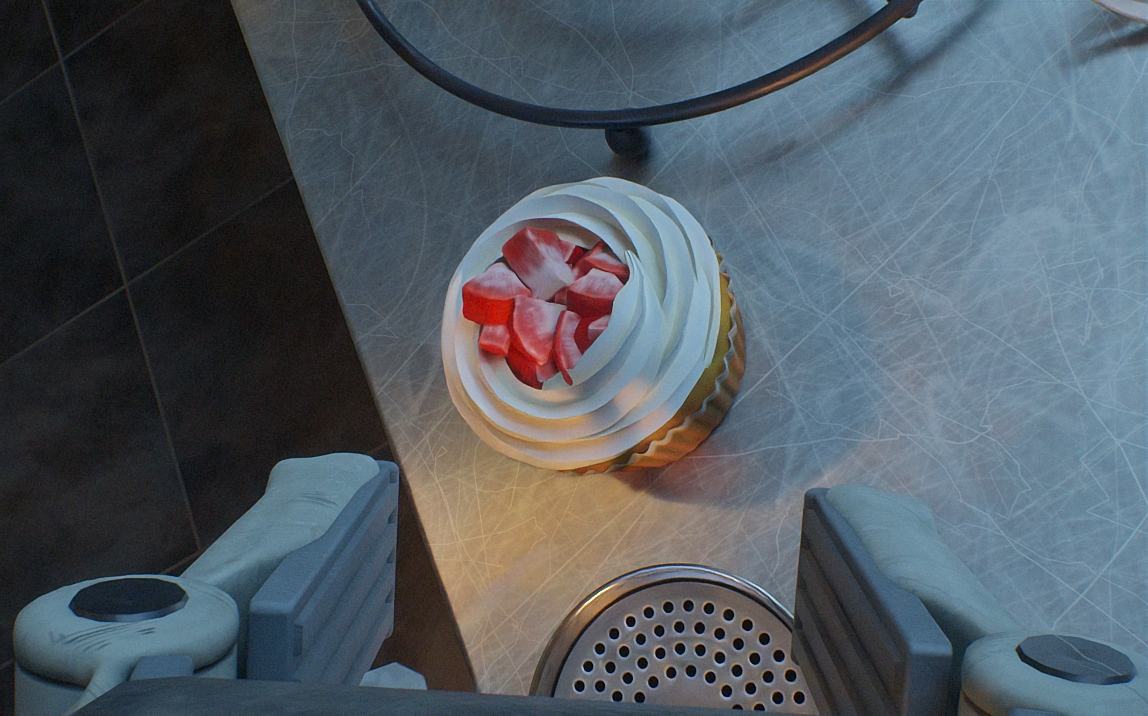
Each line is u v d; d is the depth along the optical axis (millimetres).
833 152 322
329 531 127
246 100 1586
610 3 359
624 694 215
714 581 212
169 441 1503
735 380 311
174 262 1568
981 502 287
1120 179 293
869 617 118
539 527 329
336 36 396
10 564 1552
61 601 104
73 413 1572
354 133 384
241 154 1568
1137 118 295
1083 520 278
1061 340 289
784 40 335
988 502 287
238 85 1597
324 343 1451
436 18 382
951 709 115
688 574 213
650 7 354
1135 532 274
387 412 355
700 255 292
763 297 320
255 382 1475
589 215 296
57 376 1597
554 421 286
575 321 285
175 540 1465
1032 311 293
